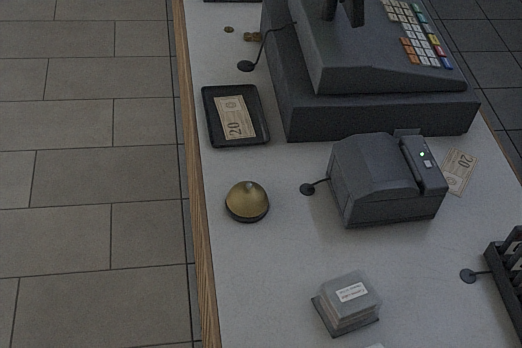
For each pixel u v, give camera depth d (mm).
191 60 1431
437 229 1166
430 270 1099
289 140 1273
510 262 1058
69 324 1925
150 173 2384
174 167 2418
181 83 2311
